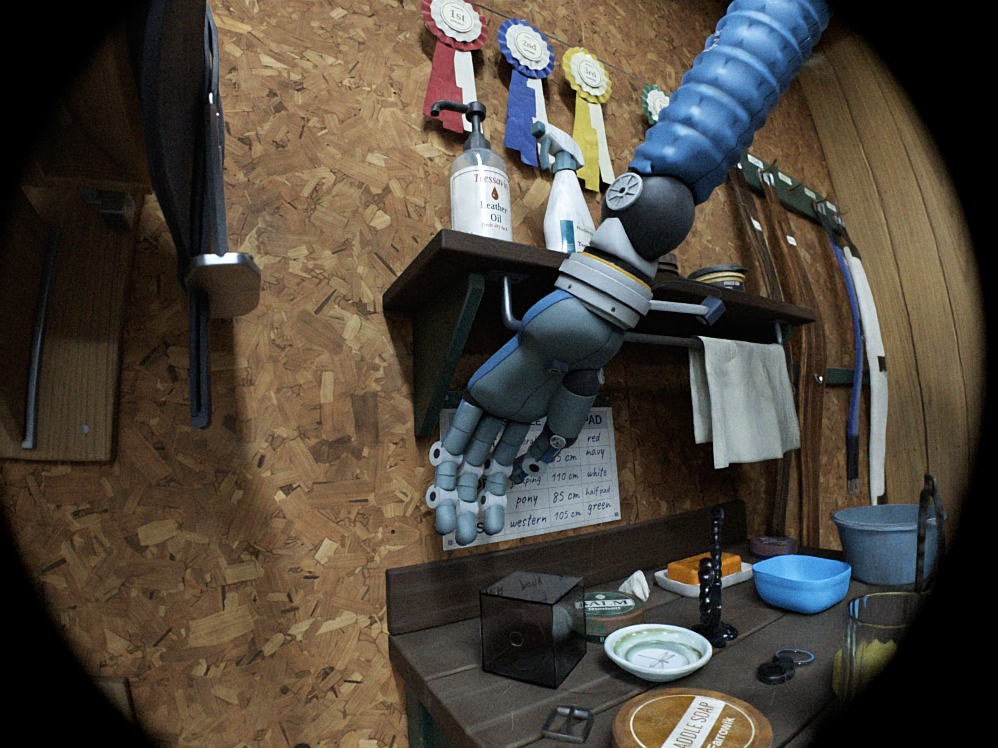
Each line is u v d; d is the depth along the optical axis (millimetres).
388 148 599
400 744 471
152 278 438
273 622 438
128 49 234
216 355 458
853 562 508
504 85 725
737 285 703
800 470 969
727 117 323
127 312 422
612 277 360
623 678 365
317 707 440
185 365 442
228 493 442
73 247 386
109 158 360
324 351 514
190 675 390
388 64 623
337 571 479
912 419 1177
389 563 507
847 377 1131
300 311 508
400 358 557
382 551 506
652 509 718
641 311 375
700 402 585
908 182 1175
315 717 437
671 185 349
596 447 676
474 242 398
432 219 613
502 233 483
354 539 494
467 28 646
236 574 431
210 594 415
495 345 627
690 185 361
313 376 503
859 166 1317
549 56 729
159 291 440
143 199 444
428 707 372
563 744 281
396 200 592
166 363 433
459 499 473
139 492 402
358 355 532
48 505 358
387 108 609
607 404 701
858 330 1087
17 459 350
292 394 489
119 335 400
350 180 565
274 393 480
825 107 1405
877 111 1237
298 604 453
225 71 507
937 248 1112
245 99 514
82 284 387
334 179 555
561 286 386
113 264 403
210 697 394
